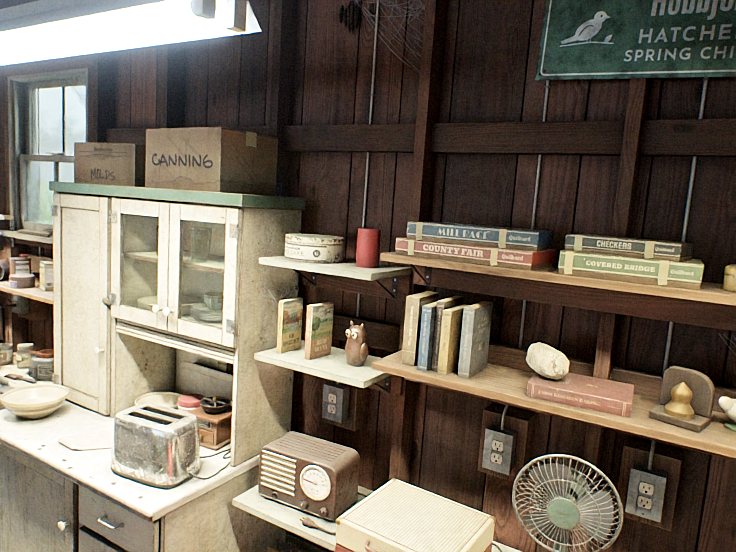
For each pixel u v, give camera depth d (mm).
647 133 1464
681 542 1540
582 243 1356
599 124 1523
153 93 2515
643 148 1472
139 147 2066
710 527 1502
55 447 1926
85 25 1195
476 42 1730
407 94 1865
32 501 2004
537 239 1382
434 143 1778
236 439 1864
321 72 2037
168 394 2335
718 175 1429
